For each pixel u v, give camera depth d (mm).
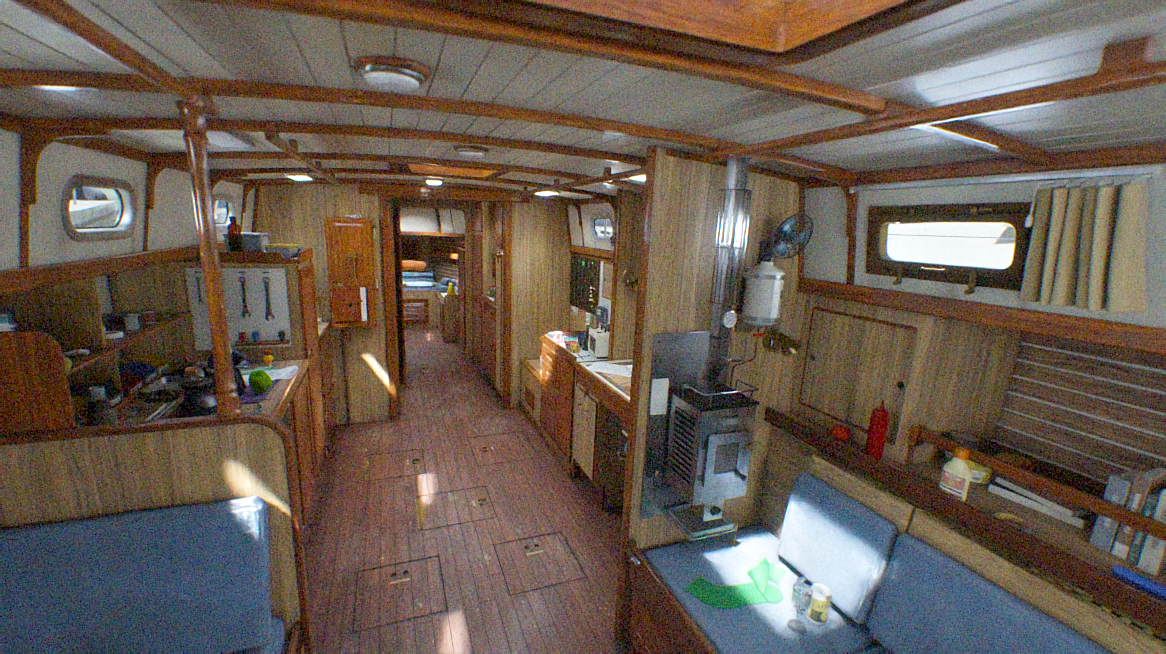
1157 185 1010
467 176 2870
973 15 603
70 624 1178
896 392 1648
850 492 1632
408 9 623
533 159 2114
